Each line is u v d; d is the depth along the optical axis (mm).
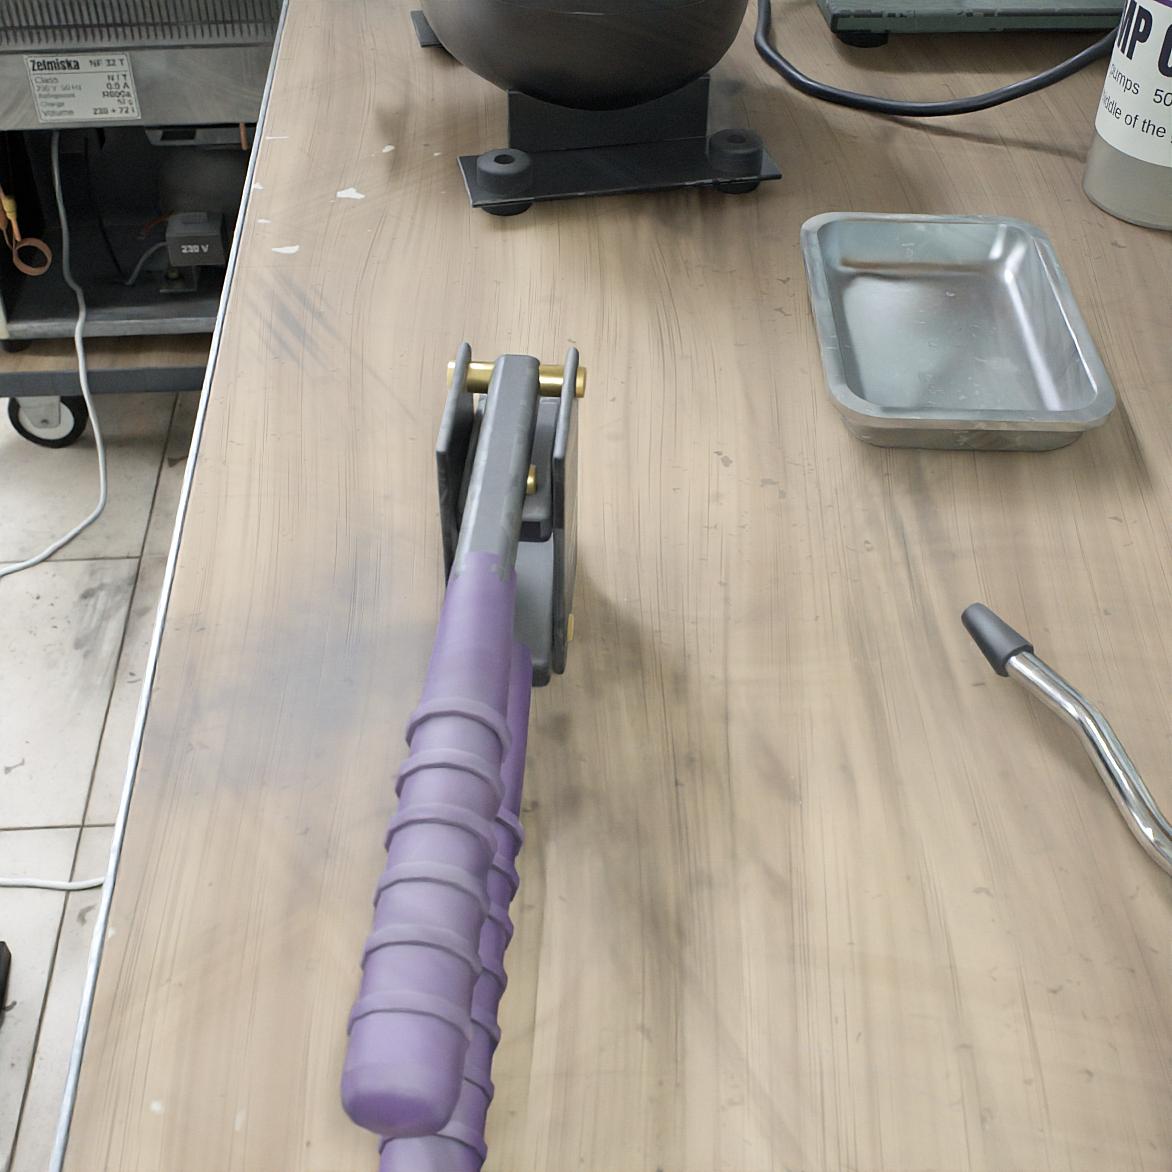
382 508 483
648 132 648
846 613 449
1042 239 572
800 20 782
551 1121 328
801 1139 325
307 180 646
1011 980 355
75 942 1356
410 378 537
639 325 563
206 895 371
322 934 363
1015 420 485
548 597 435
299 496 487
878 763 405
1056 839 387
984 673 431
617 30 580
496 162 621
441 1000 264
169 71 1550
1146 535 477
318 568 461
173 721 414
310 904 370
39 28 1484
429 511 482
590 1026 346
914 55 751
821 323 526
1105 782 380
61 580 1716
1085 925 367
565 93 609
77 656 1625
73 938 1359
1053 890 375
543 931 365
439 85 718
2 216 1662
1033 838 387
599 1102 332
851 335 553
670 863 380
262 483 492
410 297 577
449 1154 302
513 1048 341
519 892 373
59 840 1441
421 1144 303
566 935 364
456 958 273
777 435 514
